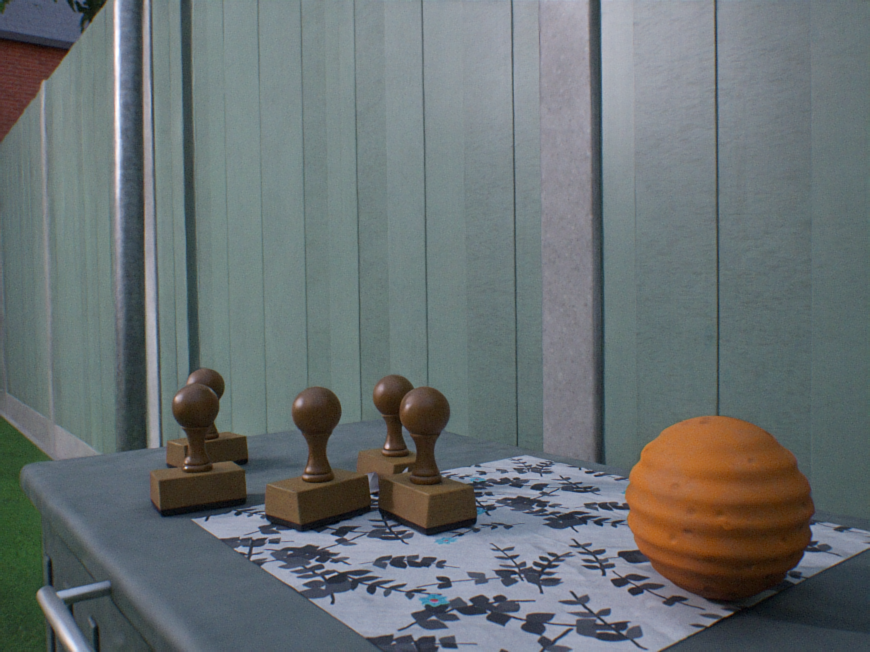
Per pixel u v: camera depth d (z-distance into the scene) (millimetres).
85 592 470
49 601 448
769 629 370
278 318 1585
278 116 1555
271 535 534
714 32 753
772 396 719
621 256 859
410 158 1181
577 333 902
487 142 1034
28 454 3608
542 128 937
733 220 746
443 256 1125
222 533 539
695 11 769
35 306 3971
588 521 555
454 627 378
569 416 917
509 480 687
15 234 4455
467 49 1061
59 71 3294
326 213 1405
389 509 566
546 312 942
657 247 817
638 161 833
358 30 1295
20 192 4248
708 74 760
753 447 382
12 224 4527
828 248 670
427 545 505
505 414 1023
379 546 506
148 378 2354
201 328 1958
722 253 757
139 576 459
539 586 431
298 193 1489
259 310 1657
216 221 1844
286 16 1508
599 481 677
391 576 450
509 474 710
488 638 365
